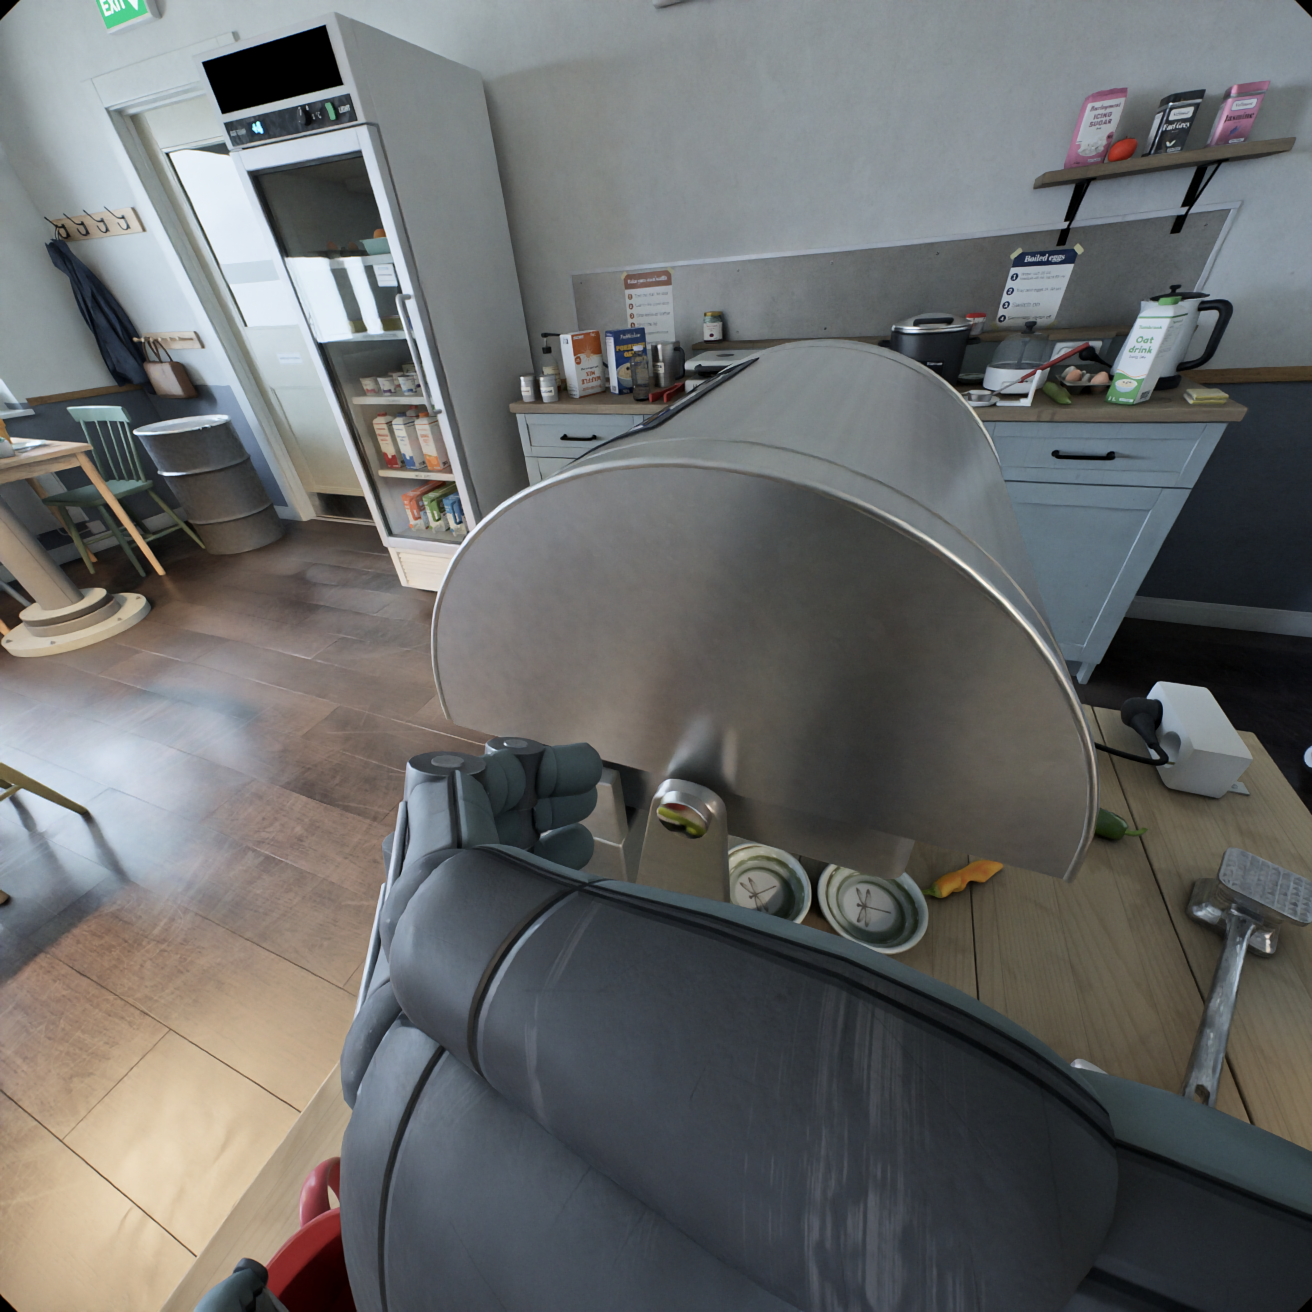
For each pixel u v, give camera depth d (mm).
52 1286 893
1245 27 1374
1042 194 1654
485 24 1932
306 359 3152
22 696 2291
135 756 1932
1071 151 1521
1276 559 1937
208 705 2149
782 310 2062
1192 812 572
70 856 1596
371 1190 64
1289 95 1407
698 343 2178
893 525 216
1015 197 1677
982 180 1683
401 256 1795
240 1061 1133
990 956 469
